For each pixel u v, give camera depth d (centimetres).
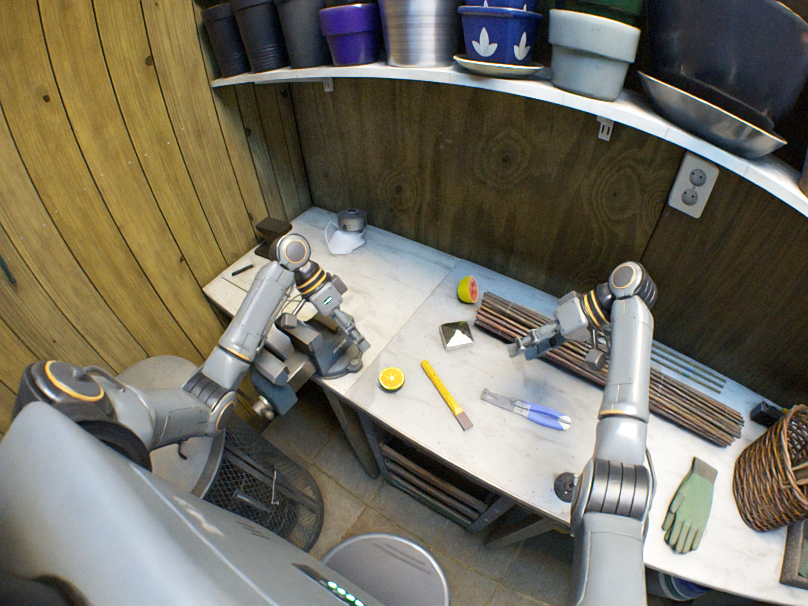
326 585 18.1
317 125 105.3
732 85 21.6
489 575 116.6
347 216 109.1
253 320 54.6
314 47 54.1
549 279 94.3
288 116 105.5
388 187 107.2
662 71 30.0
